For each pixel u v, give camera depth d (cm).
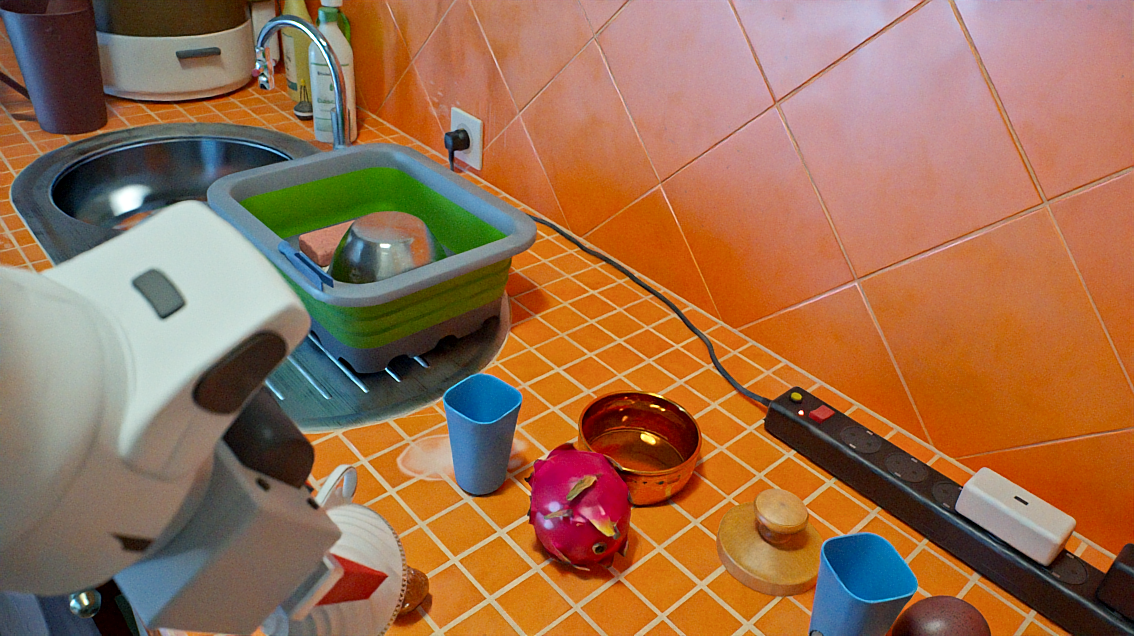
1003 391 84.3
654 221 114.4
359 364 93.8
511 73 128.0
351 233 98.0
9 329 20.7
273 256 90.4
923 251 86.3
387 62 154.3
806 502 83.6
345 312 89.1
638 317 110.1
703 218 107.5
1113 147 70.6
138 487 24.5
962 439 89.3
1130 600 68.2
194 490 28.6
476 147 139.3
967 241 82.5
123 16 148.2
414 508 78.1
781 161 96.0
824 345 99.2
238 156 151.3
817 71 89.2
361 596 42.0
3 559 22.0
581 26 113.7
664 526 79.0
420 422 88.4
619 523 70.6
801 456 89.4
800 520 73.0
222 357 25.1
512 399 78.7
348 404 90.4
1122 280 73.2
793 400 90.3
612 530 68.4
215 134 150.1
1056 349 79.2
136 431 23.6
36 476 21.3
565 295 113.1
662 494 80.0
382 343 92.8
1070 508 82.8
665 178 110.4
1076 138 72.5
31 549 22.4
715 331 108.9
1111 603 69.5
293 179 110.4
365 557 43.9
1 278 21.5
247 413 32.0
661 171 110.6
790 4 89.2
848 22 84.9
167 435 24.6
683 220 110.3
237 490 29.1
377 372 95.6
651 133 109.9
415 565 72.4
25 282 22.8
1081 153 72.6
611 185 118.7
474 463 77.0
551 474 72.1
